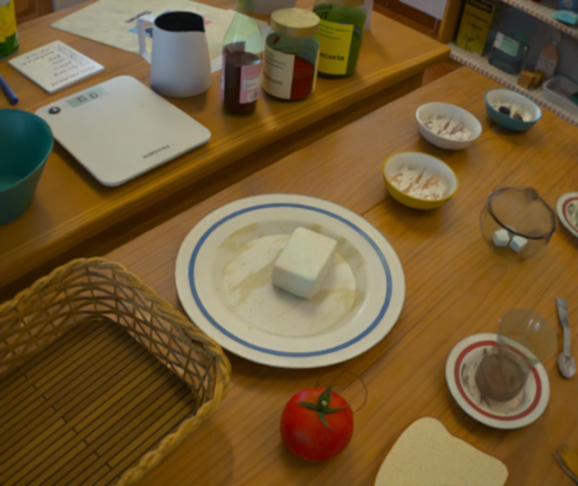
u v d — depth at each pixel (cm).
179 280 61.5
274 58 83.9
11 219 64.2
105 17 105.6
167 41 81.2
